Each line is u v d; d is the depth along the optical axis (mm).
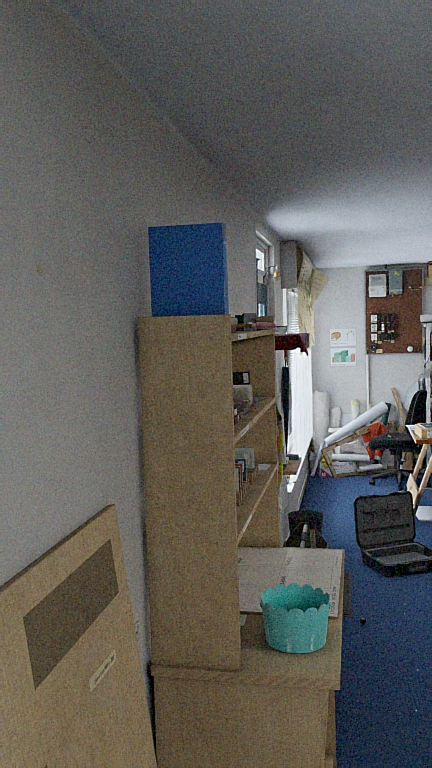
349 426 7770
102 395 1528
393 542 5195
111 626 1437
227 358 1703
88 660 1311
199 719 1806
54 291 1292
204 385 1721
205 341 1710
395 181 3130
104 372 1542
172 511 1768
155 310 1783
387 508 5186
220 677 1771
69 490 1346
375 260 7367
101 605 1402
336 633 1964
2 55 1118
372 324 7974
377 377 8119
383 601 4377
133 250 1759
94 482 1475
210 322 1703
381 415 8150
